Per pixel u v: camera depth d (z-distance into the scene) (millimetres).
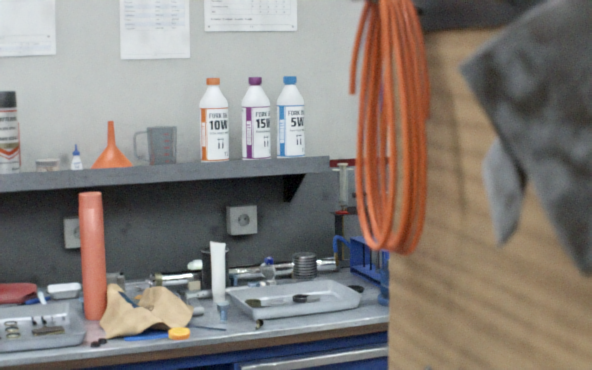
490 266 826
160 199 2660
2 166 2329
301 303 2234
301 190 2820
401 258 997
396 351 1021
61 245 2568
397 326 1015
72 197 2563
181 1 2605
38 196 2527
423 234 945
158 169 2443
